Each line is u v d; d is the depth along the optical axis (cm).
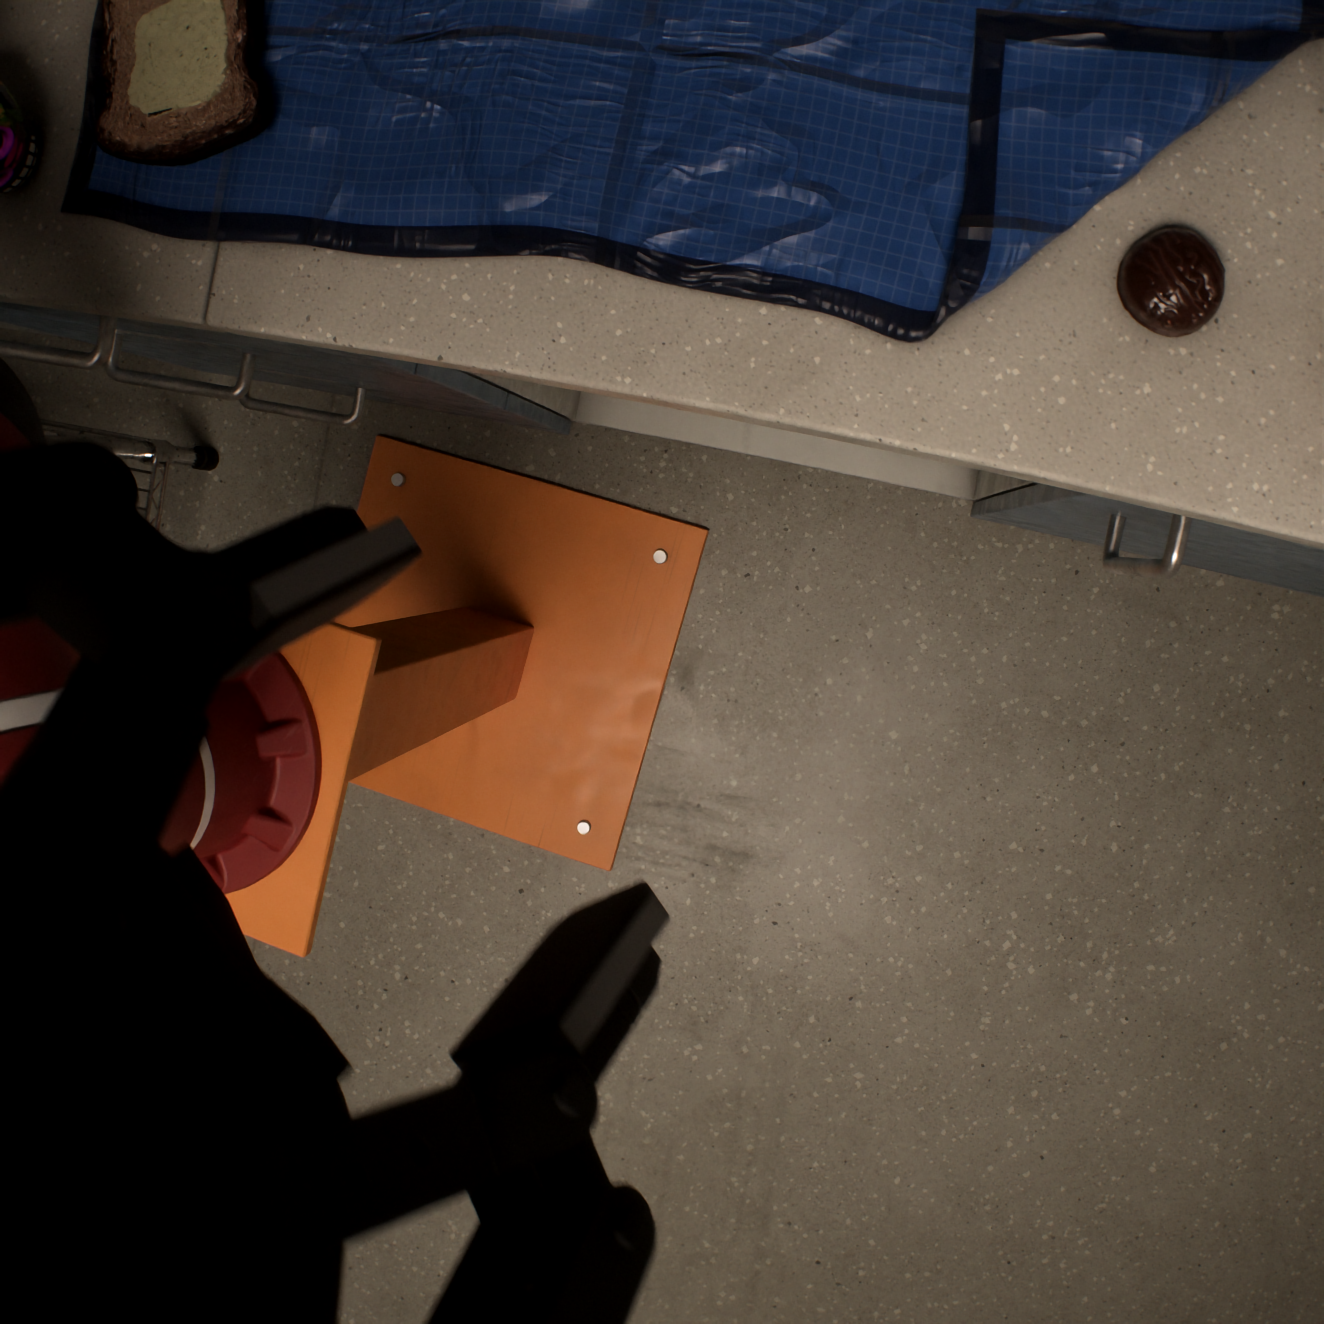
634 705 148.3
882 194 53.0
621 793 149.7
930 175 52.6
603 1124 156.5
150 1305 9.0
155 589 12.6
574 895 153.5
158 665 12.2
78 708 11.6
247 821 74.6
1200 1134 144.5
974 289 52.1
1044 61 51.0
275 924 78.3
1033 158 51.6
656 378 55.7
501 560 148.9
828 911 148.8
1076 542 139.5
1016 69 51.2
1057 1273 149.3
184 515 156.3
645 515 145.6
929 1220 151.2
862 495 142.8
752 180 53.9
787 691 146.6
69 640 13.4
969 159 51.7
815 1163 152.6
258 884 78.2
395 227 56.2
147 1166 9.5
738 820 149.2
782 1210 154.1
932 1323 152.7
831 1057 150.7
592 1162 14.6
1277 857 139.6
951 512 141.4
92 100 58.3
